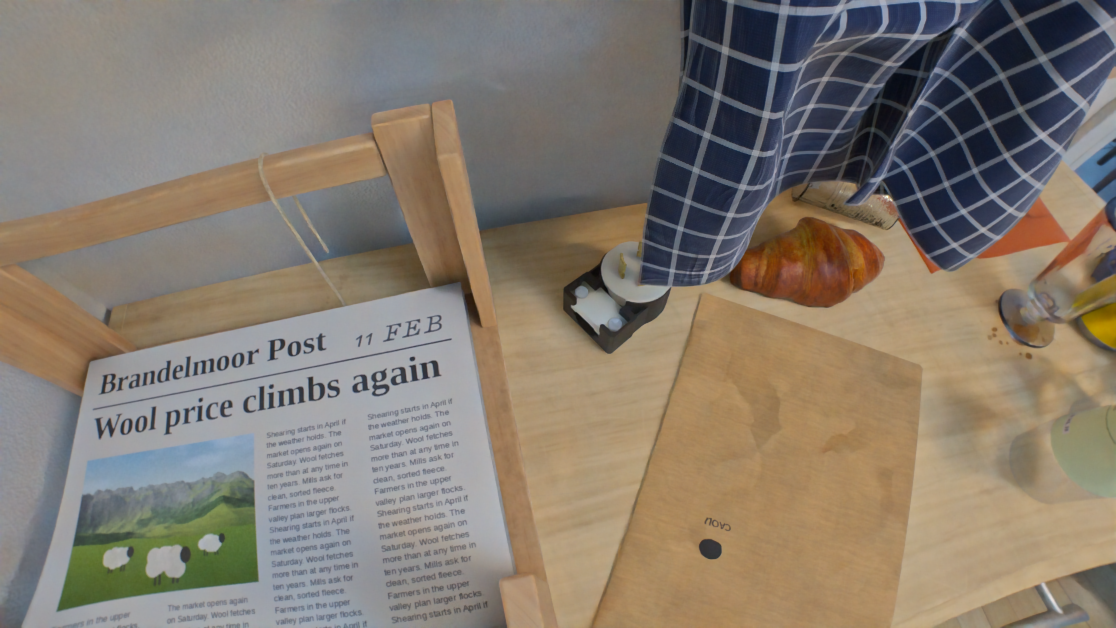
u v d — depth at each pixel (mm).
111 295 457
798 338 427
